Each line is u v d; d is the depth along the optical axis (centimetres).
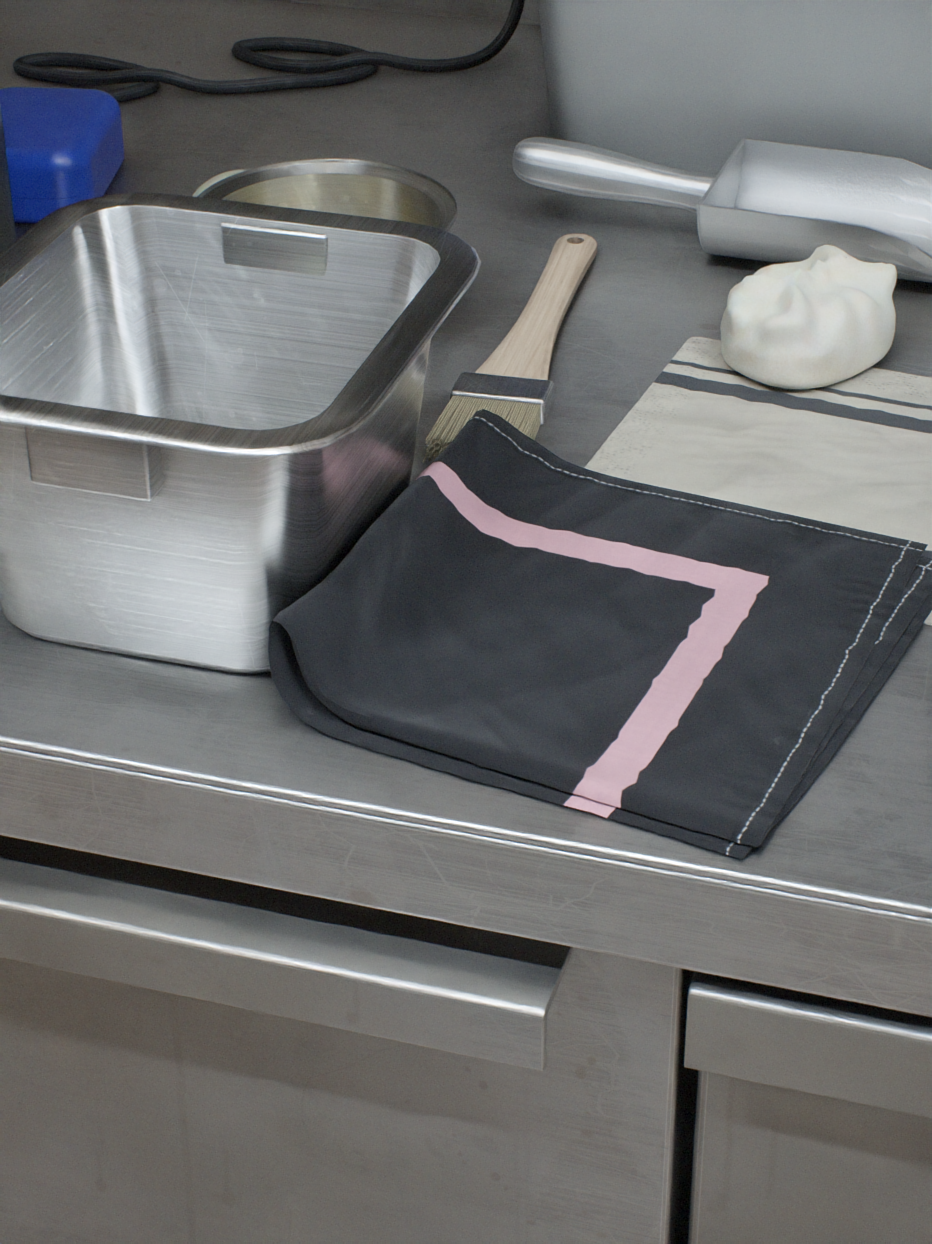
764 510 85.3
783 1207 78.1
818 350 92.5
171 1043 82.8
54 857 78.8
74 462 72.0
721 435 91.0
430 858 71.7
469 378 92.9
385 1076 80.5
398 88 123.6
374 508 80.3
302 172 101.6
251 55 126.4
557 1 108.4
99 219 84.8
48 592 77.2
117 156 113.4
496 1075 78.9
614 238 107.1
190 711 75.7
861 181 106.1
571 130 112.0
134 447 71.0
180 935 75.4
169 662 78.1
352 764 73.2
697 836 69.8
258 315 85.5
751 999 71.2
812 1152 76.4
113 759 73.6
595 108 110.8
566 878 70.5
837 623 79.0
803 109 107.7
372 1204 84.0
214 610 75.5
